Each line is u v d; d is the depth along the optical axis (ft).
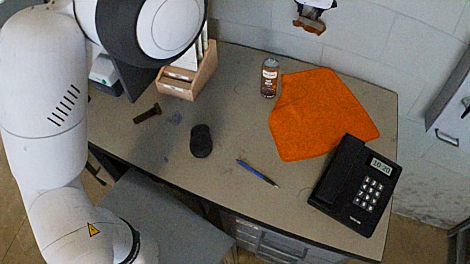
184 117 2.577
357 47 2.566
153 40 0.597
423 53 2.181
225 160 2.274
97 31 0.580
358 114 2.520
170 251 1.999
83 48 0.693
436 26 1.882
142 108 2.674
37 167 0.706
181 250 2.005
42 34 0.530
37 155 0.681
